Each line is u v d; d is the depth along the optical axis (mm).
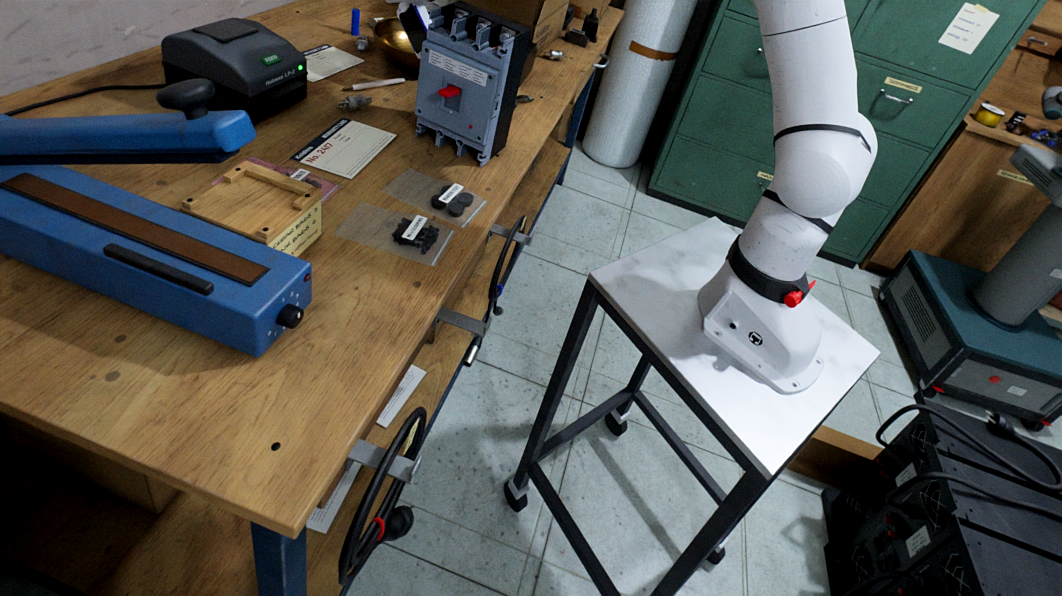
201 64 878
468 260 802
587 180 2563
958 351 1808
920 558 1132
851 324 2175
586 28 1683
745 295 830
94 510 936
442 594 1123
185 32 892
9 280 589
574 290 1944
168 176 775
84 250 563
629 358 1753
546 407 1090
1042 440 1913
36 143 539
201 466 490
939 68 2016
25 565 863
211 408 533
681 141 2400
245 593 896
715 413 745
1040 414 1879
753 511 1436
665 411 1622
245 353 588
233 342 575
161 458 488
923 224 2322
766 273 807
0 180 607
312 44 1222
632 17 2359
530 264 1997
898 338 2177
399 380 739
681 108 2329
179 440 503
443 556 1179
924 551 1128
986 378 1843
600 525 1312
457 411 1459
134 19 1003
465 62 895
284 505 481
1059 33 2276
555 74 1428
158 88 942
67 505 932
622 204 2471
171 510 963
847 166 653
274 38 961
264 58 909
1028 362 1791
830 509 1467
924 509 1173
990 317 1934
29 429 927
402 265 748
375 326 657
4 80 833
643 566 1261
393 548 1168
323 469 513
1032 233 1835
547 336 1743
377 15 1455
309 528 989
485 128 935
